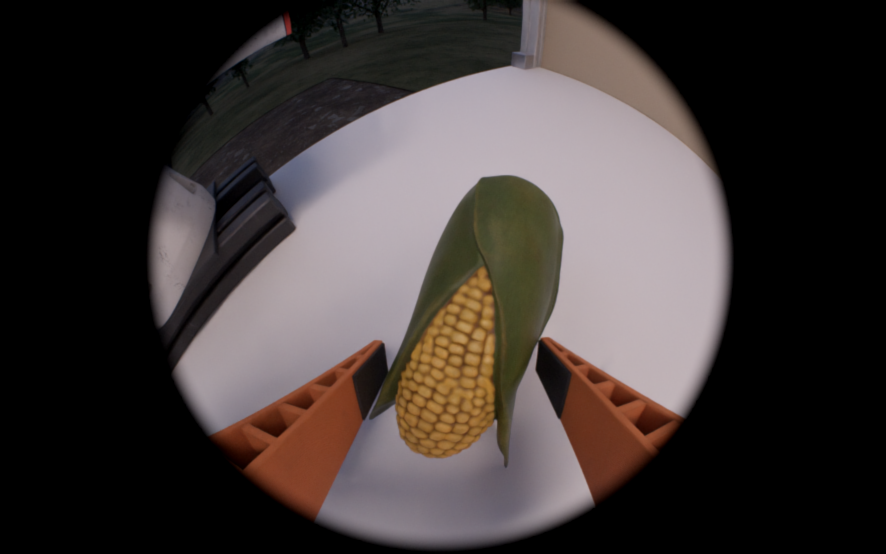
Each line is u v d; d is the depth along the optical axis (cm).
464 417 6.0
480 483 7.9
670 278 12.2
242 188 16.6
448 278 7.8
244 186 16.7
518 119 23.2
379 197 17.8
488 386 6.3
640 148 20.8
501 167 18.7
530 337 7.0
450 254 8.4
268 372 11.3
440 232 15.6
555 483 7.2
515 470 8.1
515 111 24.4
